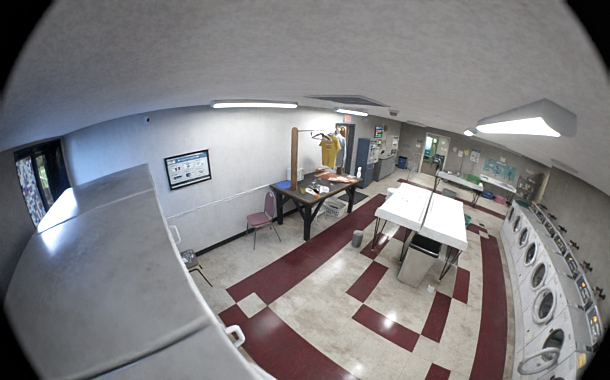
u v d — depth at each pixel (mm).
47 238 211
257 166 3287
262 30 275
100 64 178
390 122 7348
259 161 3282
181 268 298
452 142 7081
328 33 291
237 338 1717
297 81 887
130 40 161
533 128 288
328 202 5083
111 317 157
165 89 705
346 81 802
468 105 679
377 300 2317
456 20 133
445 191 5740
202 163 2490
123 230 364
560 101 126
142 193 582
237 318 1967
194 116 2157
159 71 405
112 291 201
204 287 2321
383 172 6970
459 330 1650
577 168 557
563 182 1620
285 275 2725
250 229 3637
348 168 5842
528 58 106
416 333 1769
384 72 539
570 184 1342
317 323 2008
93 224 353
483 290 2164
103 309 161
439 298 2219
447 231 2449
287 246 3359
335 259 3101
